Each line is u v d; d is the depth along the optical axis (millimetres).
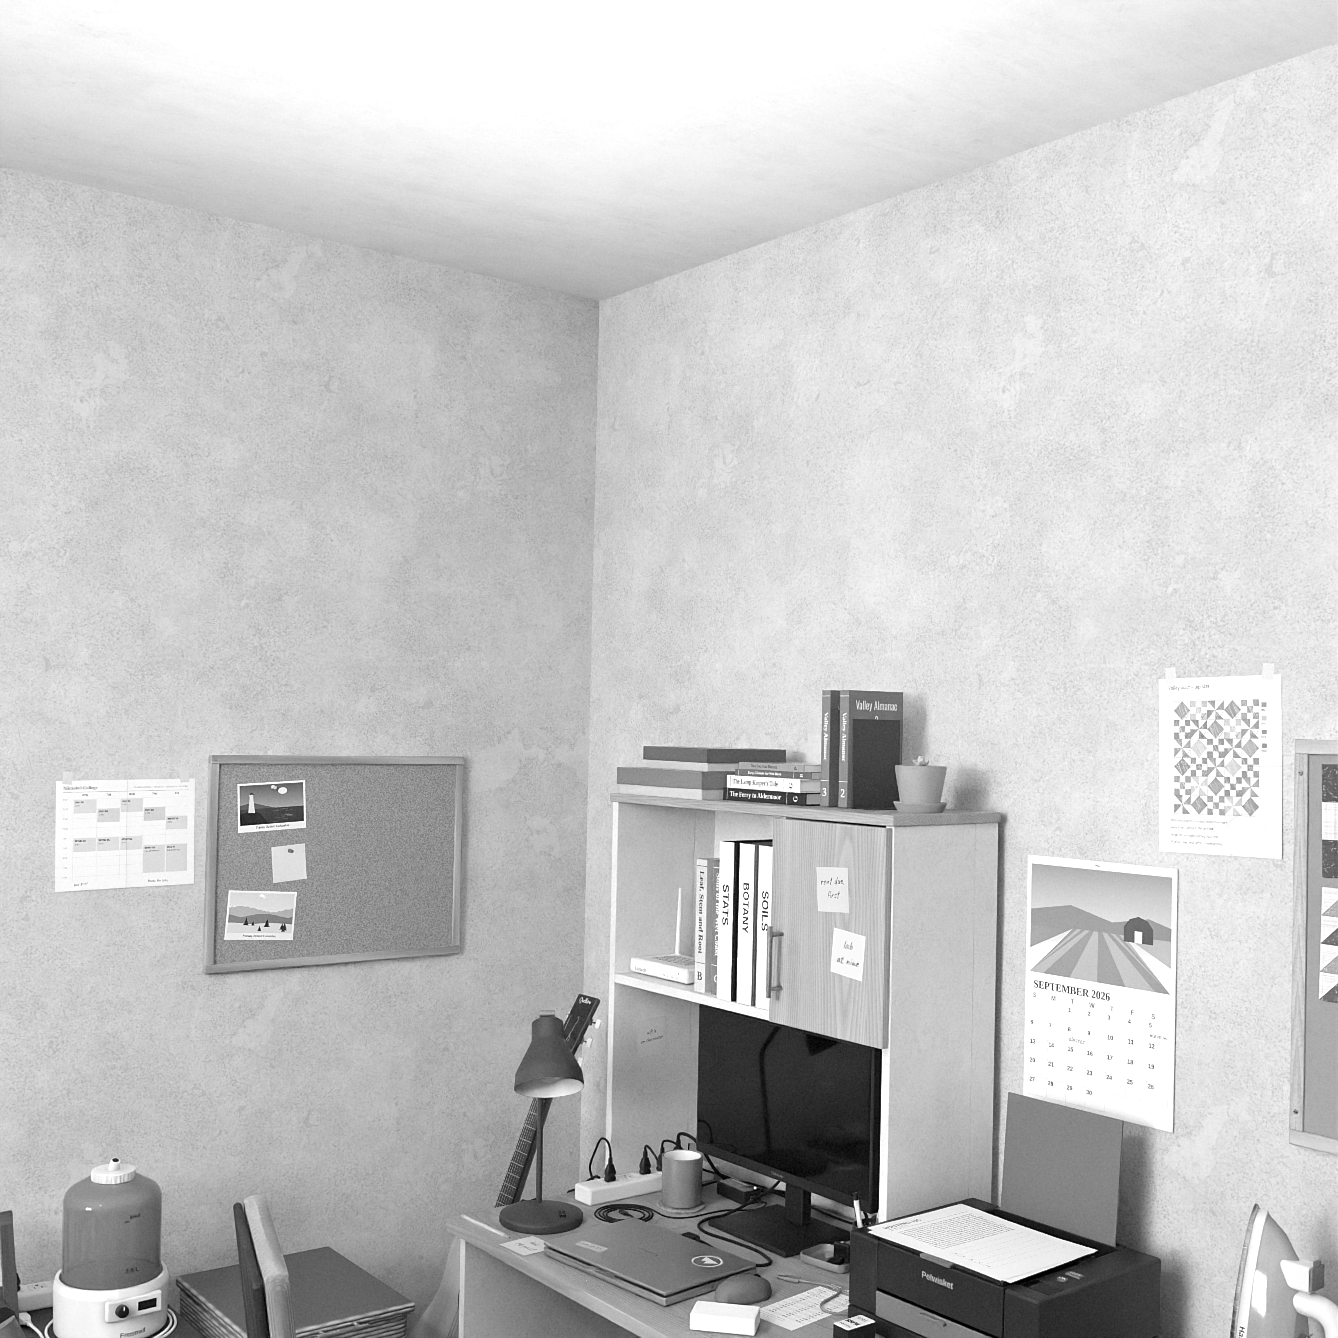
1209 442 2392
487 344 3549
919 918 2540
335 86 2493
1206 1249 2336
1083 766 2560
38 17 2249
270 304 3217
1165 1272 2392
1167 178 2469
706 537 3383
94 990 2967
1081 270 2601
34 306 2915
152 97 2545
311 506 3269
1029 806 2647
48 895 2916
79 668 2960
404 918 3380
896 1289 2322
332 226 3212
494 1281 2916
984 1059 2638
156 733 3053
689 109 2563
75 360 2962
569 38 2302
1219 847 2349
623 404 3653
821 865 2614
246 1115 3156
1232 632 2348
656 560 3525
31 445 2909
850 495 3028
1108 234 2559
